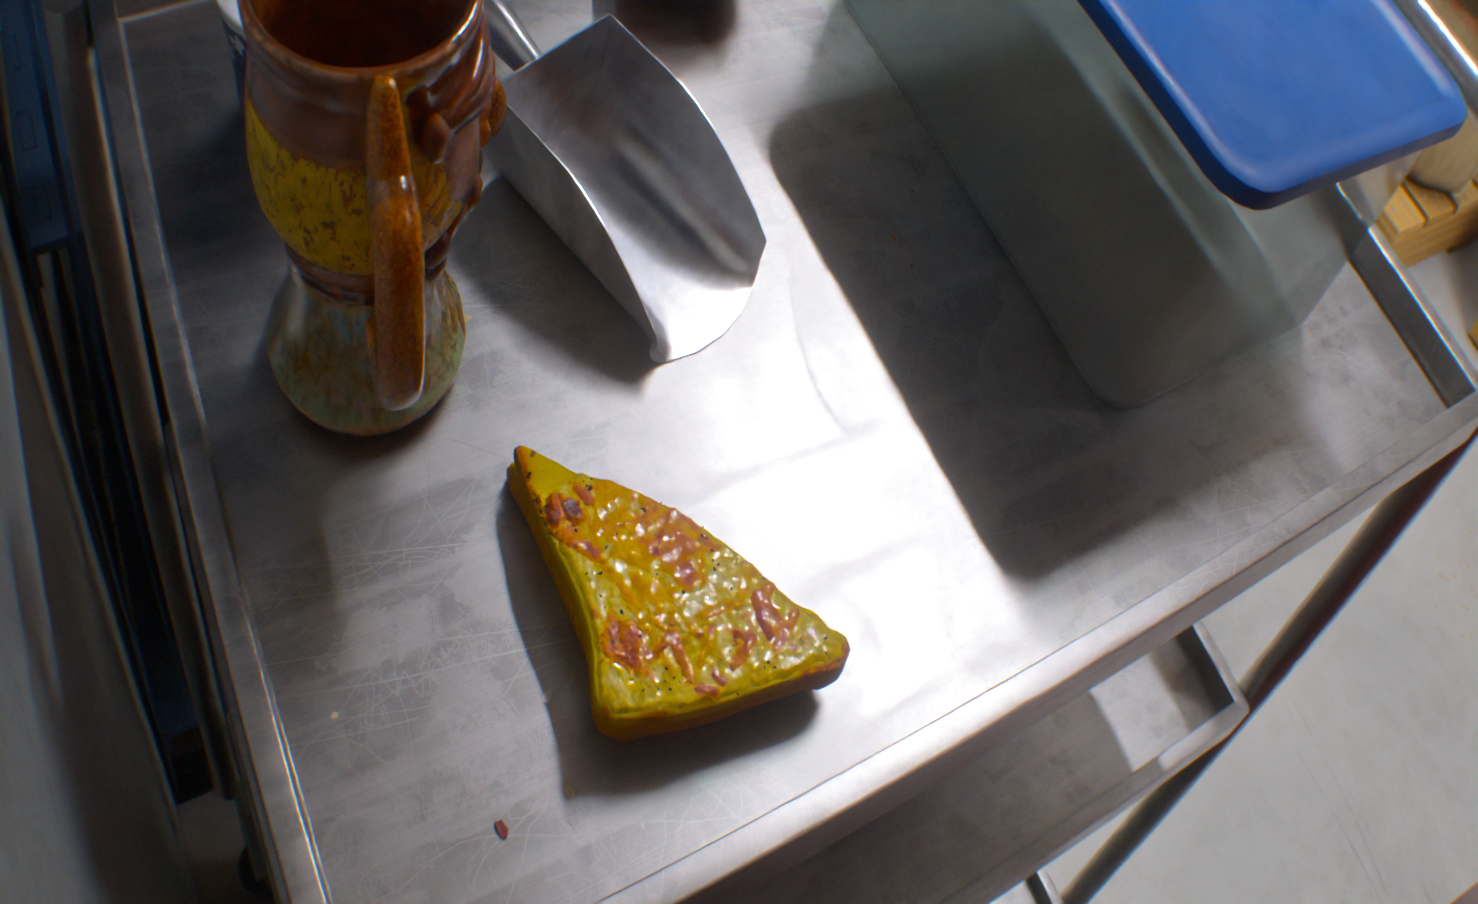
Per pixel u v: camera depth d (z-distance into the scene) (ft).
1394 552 6.201
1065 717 3.016
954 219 2.227
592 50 2.040
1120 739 3.021
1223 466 2.095
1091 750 2.986
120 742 2.492
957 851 2.774
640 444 1.827
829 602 1.772
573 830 1.520
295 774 1.463
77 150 2.079
